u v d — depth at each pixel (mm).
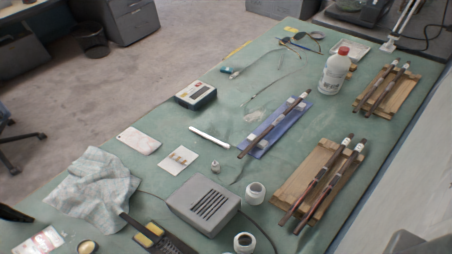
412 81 1115
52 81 2454
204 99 1037
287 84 1128
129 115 2183
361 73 1165
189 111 1043
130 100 2288
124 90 2365
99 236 754
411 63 1201
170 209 760
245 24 2990
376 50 1264
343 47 942
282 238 743
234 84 1133
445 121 505
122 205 729
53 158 1936
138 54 2682
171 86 2387
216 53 2672
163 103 1071
